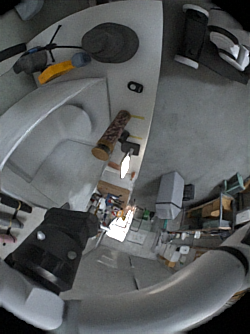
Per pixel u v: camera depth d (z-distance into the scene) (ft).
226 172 3.891
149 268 8.074
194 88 2.199
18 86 0.953
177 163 5.228
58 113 1.731
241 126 1.960
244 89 1.044
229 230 3.295
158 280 4.970
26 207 1.544
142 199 12.525
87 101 1.333
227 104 1.866
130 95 1.077
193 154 4.266
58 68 0.705
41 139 1.778
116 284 3.929
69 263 0.259
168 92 2.742
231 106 1.805
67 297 1.500
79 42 0.625
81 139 2.176
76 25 0.418
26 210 1.529
